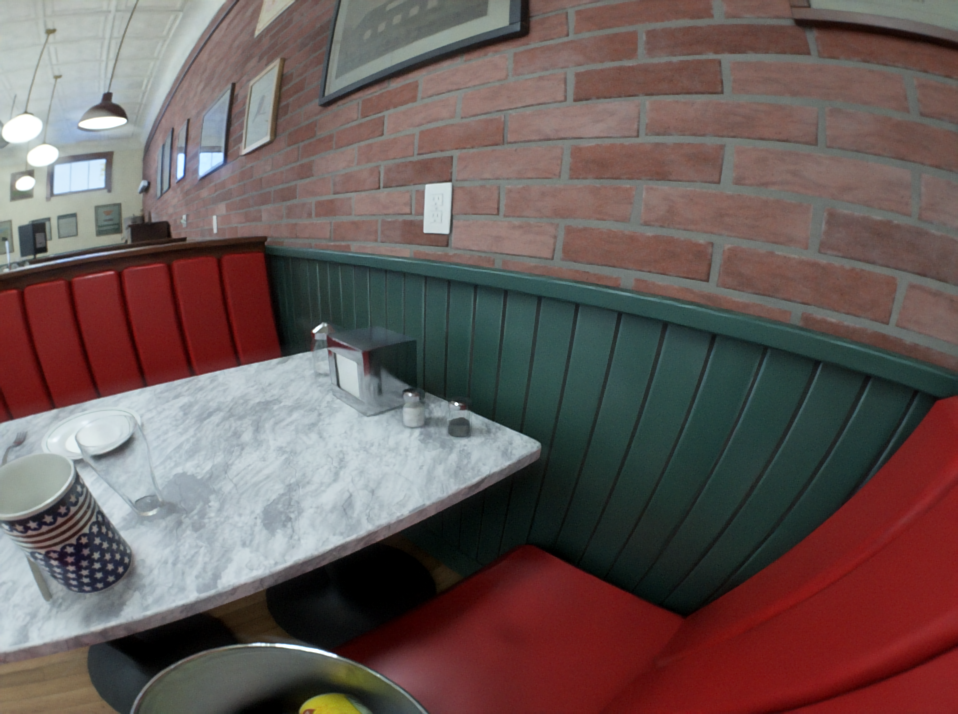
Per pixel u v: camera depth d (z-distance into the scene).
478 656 0.463
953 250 0.227
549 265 0.609
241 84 1.303
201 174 1.882
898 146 0.228
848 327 0.345
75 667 0.430
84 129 1.151
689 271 0.464
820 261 0.349
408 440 0.630
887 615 0.116
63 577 0.221
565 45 0.436
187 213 2.433
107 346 0.941
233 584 0.316
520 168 0.580
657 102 0.400
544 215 0.583
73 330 0.859
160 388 0.744
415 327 0.854
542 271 0.620
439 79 0.613
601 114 0.457
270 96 1.077
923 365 0.267
